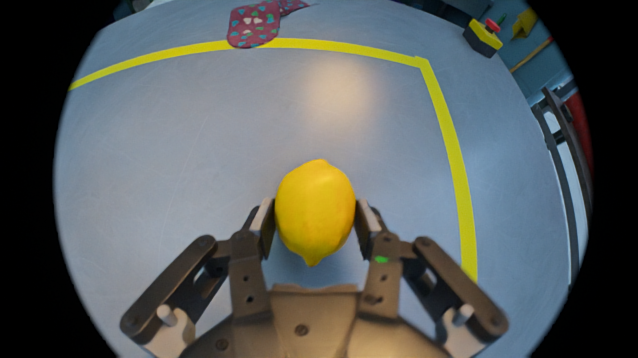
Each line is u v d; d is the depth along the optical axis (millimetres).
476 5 718
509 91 280
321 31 236
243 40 209
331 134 180
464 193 179
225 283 129
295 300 57
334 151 175
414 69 233
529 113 274
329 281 140
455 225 167
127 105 165
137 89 173
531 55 527
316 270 141
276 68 201
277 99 186
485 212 176
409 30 277
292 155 168
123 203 132
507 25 635
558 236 186
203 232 138
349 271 144
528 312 140
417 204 169
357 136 183
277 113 180
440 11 1139
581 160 239
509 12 578
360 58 223
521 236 174
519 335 129
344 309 54
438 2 1092
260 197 154
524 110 271
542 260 167
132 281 112
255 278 58
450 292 58
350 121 187
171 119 166
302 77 200
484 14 771
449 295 58
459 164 190
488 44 280
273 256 141
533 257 167
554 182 223
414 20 300
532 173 214
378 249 80
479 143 207
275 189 157
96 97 162
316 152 172
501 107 249
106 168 138
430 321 135
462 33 324
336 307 55
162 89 177
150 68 186
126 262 116
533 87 603
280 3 241
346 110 191
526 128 250
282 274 137
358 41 237
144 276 116
